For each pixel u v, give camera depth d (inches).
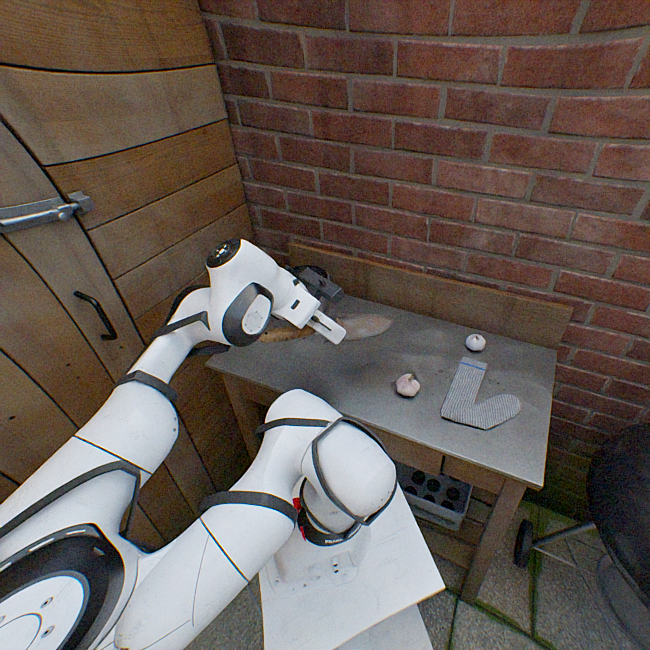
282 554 30.82
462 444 34.35
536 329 43.03
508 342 44.40
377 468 23.03
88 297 32.81
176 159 38.31
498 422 35.90
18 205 28.91
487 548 42.63
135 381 24.09
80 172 31.37
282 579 31.43
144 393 23.14
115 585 18.14
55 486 19.82
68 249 31.81
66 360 33.88
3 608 16.89
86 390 36.09
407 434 35.00
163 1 34.91
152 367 25.94
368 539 33.65
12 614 16.76
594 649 51.45
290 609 30.51
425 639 50.16
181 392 46.83
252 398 43.62
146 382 23.94
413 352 42.91
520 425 35.97
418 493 53.91
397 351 42.99
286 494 23.18
